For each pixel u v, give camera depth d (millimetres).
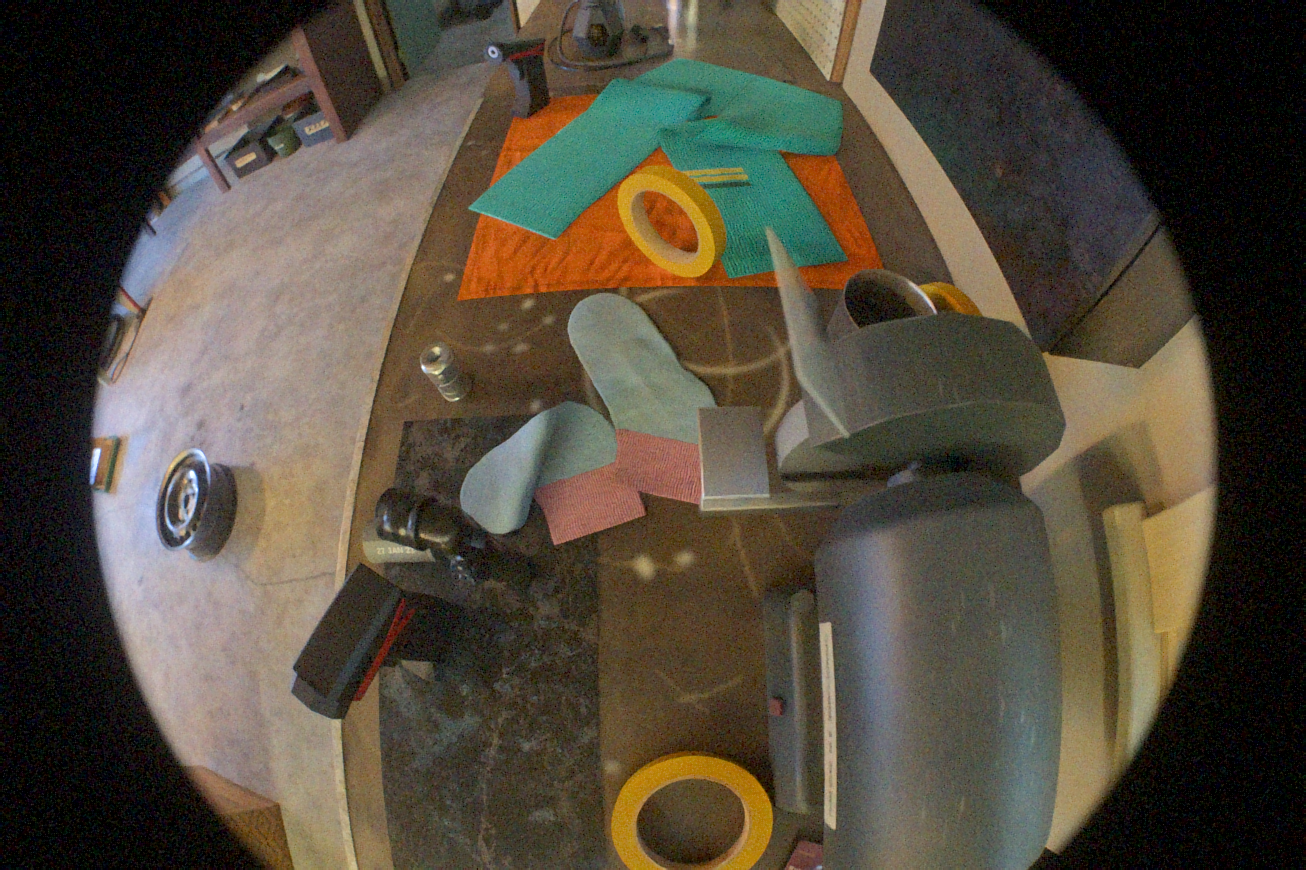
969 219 410
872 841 147
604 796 296
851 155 546
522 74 519
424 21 2353
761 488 245
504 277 460
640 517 372
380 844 268
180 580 1206
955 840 124
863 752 168
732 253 463
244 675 1105
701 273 426
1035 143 173
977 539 165
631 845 267
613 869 273
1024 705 138
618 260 465
